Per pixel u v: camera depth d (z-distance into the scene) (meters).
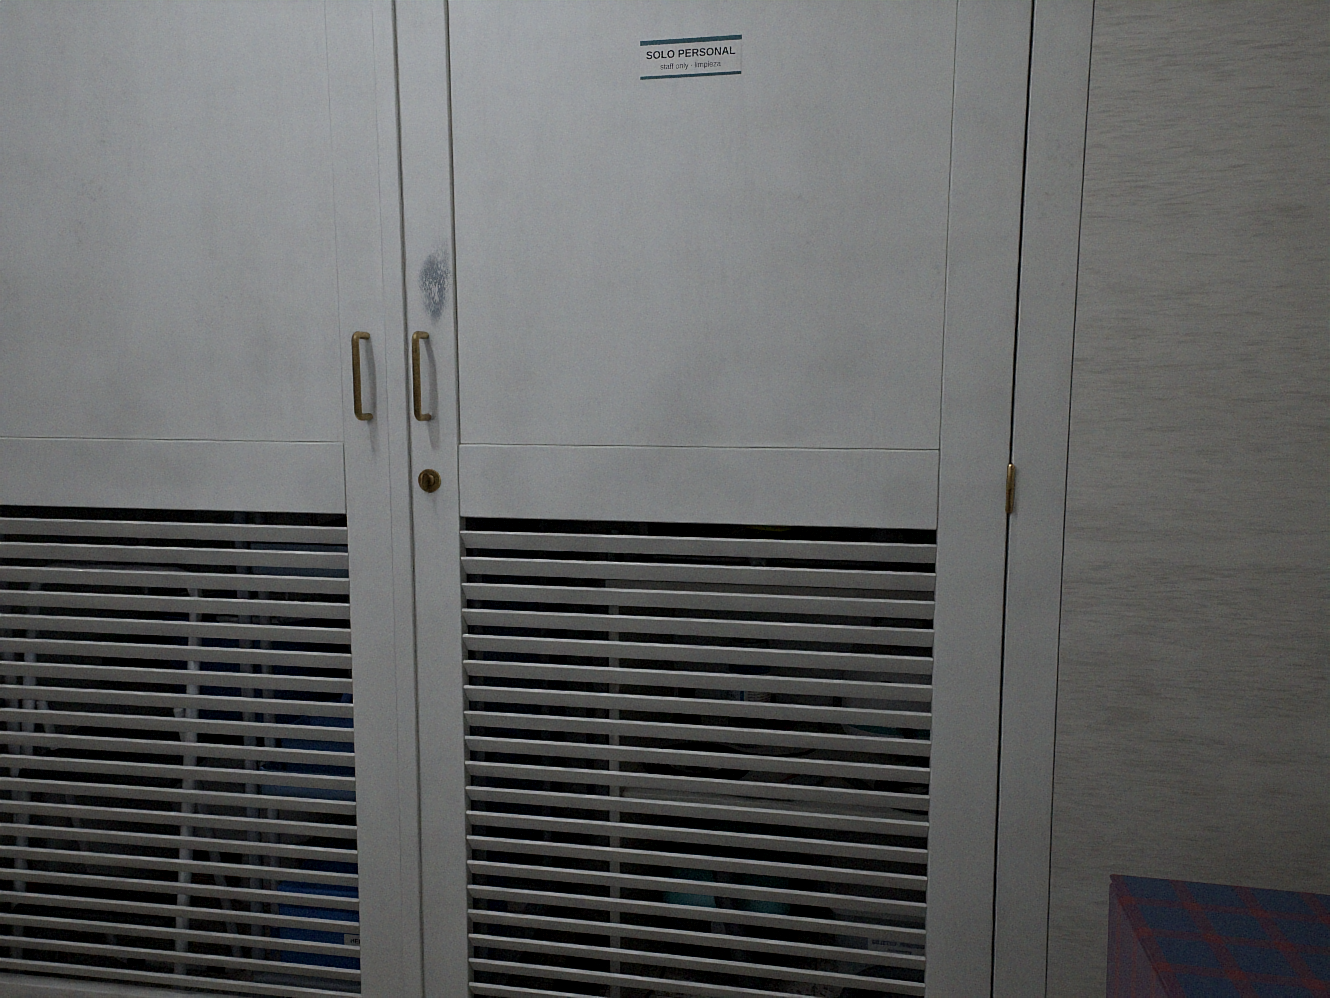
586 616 1.520
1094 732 1.398
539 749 1.569
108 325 1.618
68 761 1.719
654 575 1.505
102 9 1.557
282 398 1.578
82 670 1.698
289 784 1.665
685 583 1.757
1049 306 1.345
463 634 1.563
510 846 1.596
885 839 2.292
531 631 2.102
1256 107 1.275
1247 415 1.316
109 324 1.618
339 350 1.551
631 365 1.469
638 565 1.495
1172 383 1.328
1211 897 1.060
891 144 1.368
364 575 1.577
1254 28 1.266
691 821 2.266
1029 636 1.399
